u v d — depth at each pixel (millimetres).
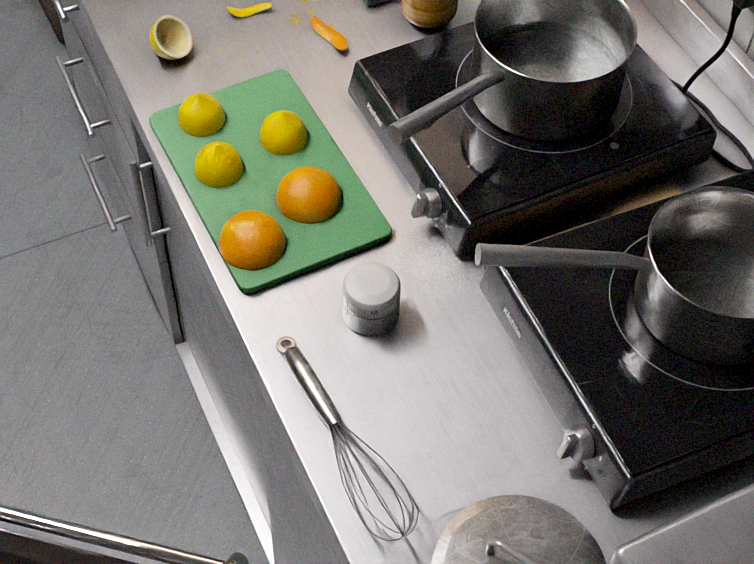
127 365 2368
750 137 1492
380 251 1396
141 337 2407
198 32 1626
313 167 1422
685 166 1441
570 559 1155
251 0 1663
